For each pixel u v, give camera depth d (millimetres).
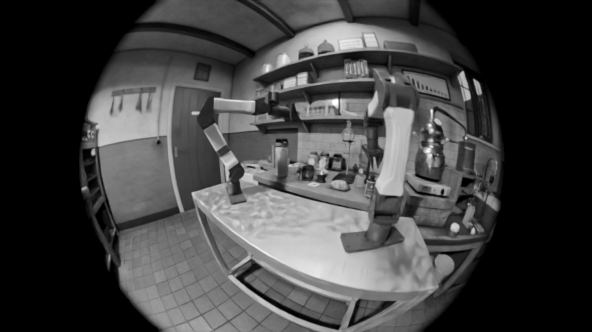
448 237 201
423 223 375
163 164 1190
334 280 166
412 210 422
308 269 200
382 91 193
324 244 273
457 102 312
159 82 840
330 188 640
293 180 764
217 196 502
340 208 450
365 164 979
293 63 963
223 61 1609
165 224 1057
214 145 437
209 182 1909
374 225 240
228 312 371
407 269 131
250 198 518
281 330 301
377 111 341
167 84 967
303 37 1039
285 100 1345
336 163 999
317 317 405
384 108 222
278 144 749
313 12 684
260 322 352
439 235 252
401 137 191
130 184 700
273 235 307
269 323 353
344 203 521
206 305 358
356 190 604
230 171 486
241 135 1903
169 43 584
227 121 2052
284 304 531
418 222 396
